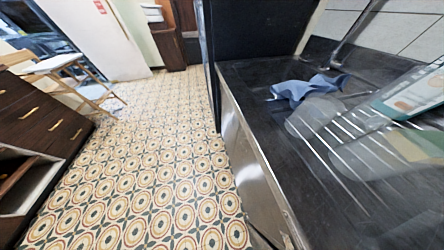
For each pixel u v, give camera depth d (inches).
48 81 46.37
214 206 33.10
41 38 63.76
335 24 18.15
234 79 16.75
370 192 6.83
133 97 73.03
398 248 5.02
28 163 31.58
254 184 15.14
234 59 24.44
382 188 6.97
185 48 96.84
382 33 13.71
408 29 11.93
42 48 62.96
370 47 14.95
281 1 18.22
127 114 61.53
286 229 8.92
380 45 14.07
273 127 10.27
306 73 20.98
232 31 20.05
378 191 6.86
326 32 19.64
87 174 39.42
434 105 8.97
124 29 64.97
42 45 69.53
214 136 50.76
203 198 34.52
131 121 57.74
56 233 28.73
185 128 54.11
